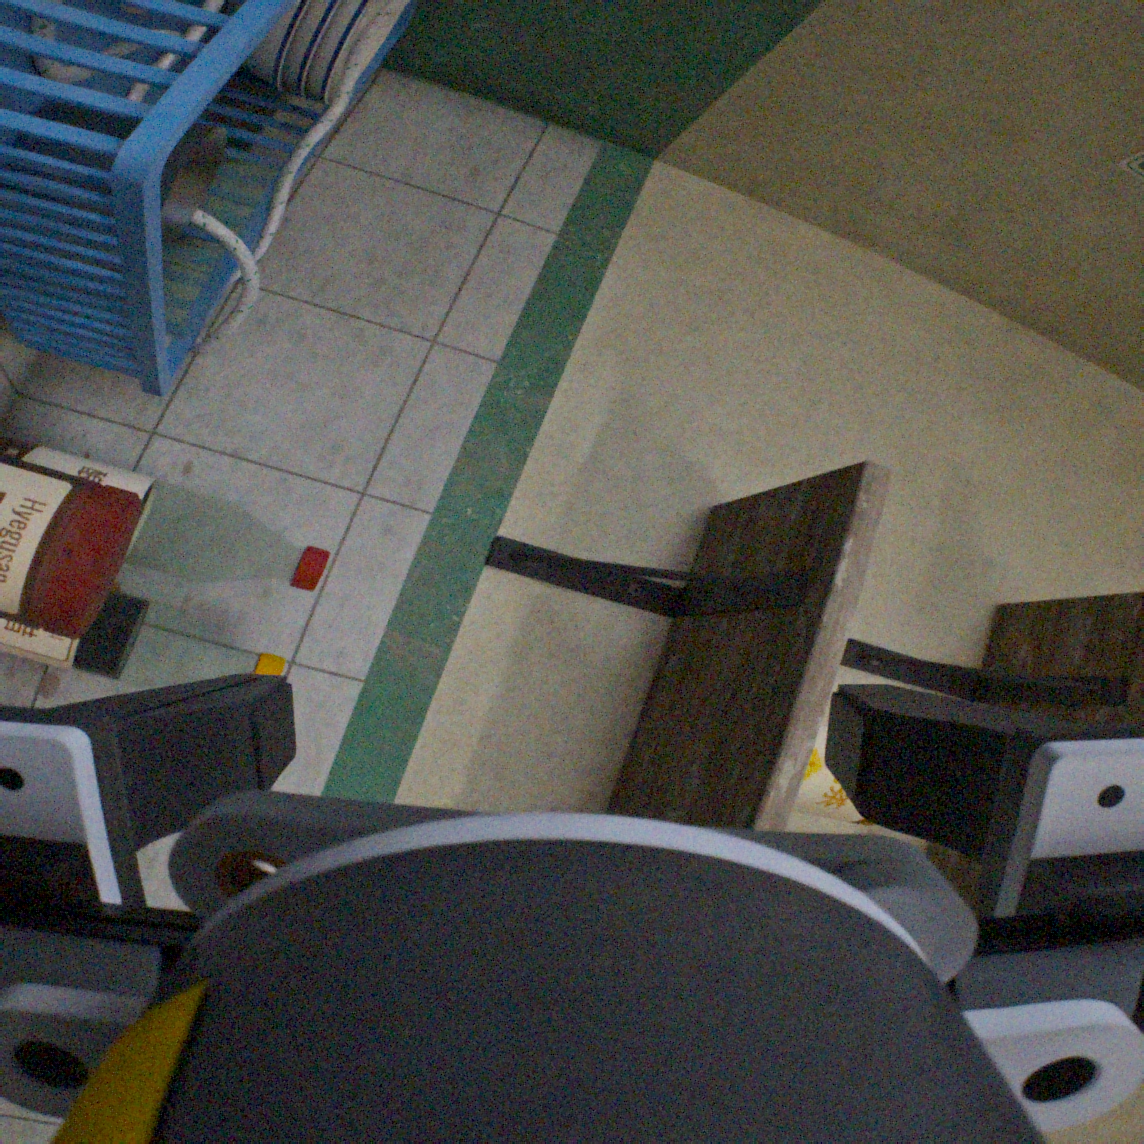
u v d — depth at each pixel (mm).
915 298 876
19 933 73
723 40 611
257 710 139
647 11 594
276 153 676
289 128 574
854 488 586
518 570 706
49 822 82
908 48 570
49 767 81
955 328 889
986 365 896
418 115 719
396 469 683
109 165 348
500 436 719
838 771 151
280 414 659
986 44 543
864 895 60
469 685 690
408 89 719
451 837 55
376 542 672
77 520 376
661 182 796
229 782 135
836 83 632
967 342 892
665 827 58
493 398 721
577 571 721
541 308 743
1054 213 718
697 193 807
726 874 52
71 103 267
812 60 611
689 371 780
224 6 458
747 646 626
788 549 630
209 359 645
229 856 64
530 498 722
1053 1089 60
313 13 440
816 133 703
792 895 52
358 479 673
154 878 593
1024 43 530
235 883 65
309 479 661
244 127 668
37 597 374
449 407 701
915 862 65
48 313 439
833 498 604
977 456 876
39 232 433
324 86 492
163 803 127
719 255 805
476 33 655
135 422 624
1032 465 900
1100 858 83
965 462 870
